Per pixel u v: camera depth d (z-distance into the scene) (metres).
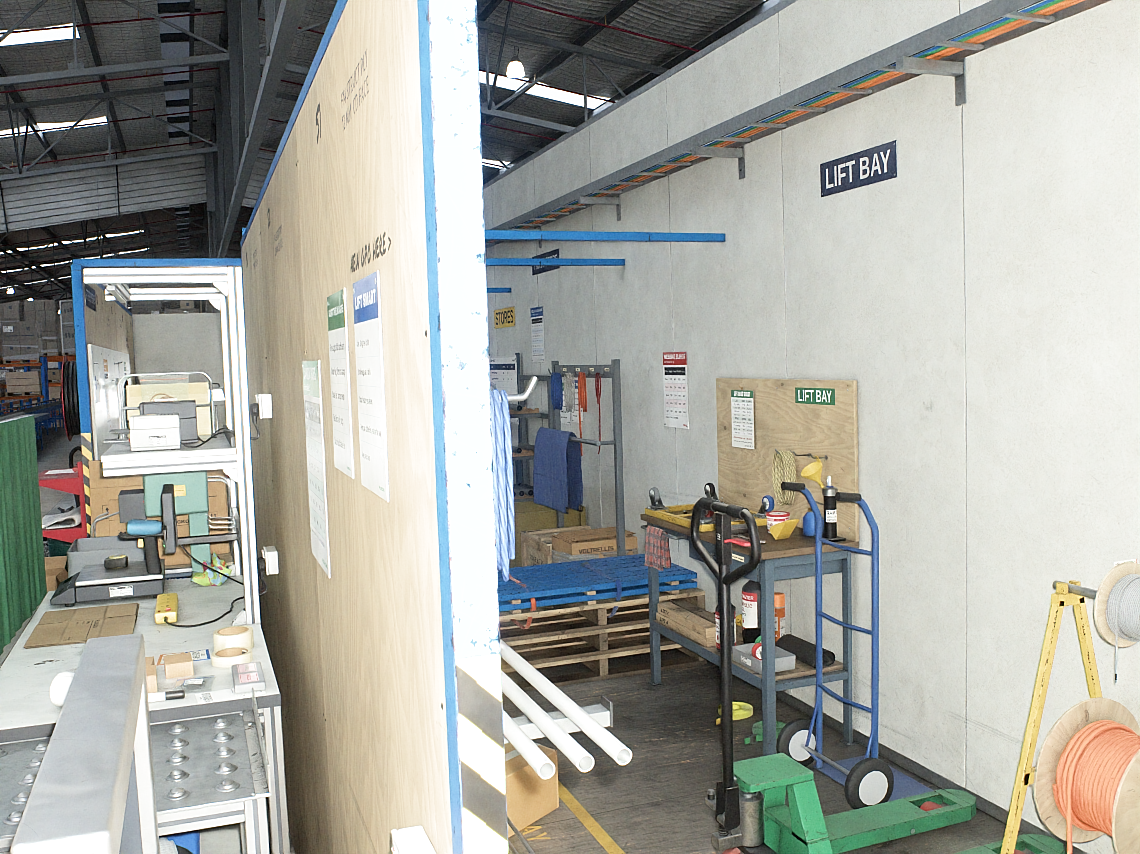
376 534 1.437
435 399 1.041
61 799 1.040
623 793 3.839
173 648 2.739
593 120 6.587
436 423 1.042
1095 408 3.034
